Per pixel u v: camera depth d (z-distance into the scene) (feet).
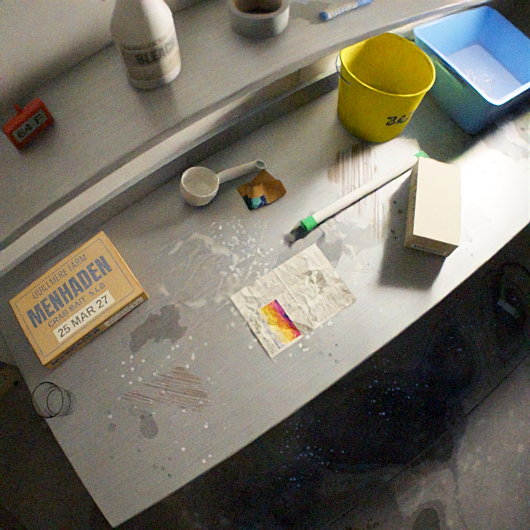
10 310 3.600
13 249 3.324
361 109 3.504
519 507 5.567
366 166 3.844
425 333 6.346
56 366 3.417
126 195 3.637
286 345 3.454
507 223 3.678
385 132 3.721
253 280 3.602
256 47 2.207
